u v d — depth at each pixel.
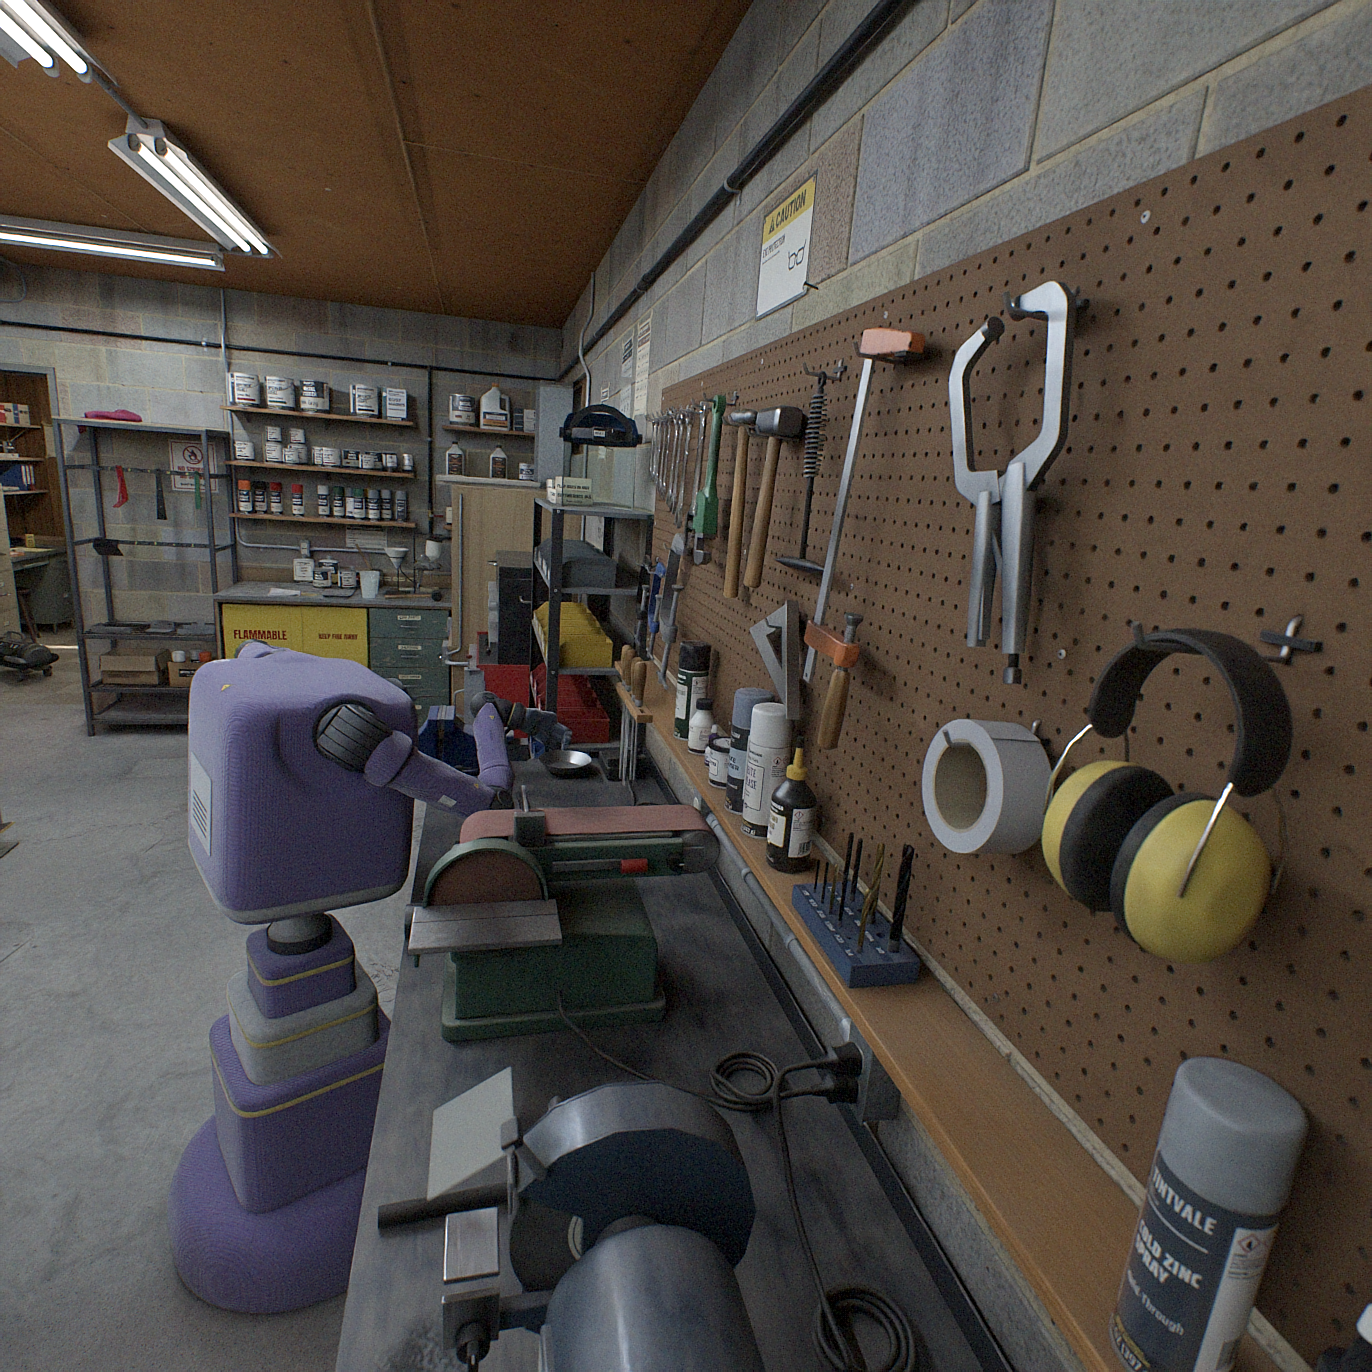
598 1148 0.656
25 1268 1.705
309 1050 1.687
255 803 1.428
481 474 5.335
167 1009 2.517
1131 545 0.603
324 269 4.051
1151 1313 0.486
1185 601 0.556
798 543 1.234
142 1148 2.015
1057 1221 0.604
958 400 0.750
